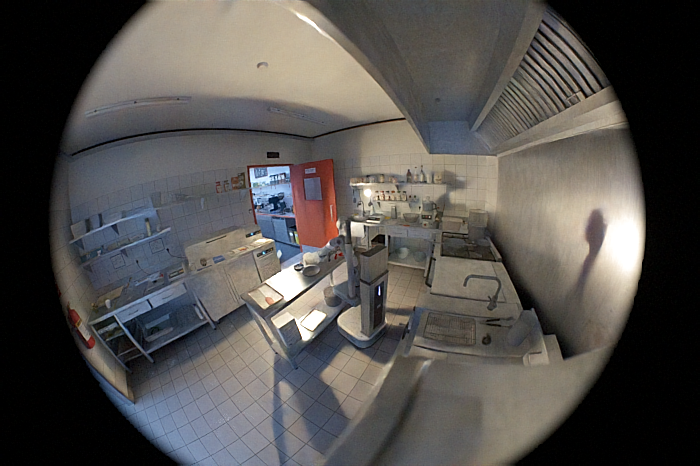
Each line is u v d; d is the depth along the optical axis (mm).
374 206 3324
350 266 1182
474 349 497
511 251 1095
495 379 73
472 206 2318
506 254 1203
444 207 2599
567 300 241
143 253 1064
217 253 1766
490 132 1172
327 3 119
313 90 1497
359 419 79
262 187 5307
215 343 1250
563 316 227
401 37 463
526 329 357
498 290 664
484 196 2159
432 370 120
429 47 498
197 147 1664
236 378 898
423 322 774
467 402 65
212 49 452
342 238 1368
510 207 1198
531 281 650
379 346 1418
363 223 2867
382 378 126
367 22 249
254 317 1141
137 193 965
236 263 1827
